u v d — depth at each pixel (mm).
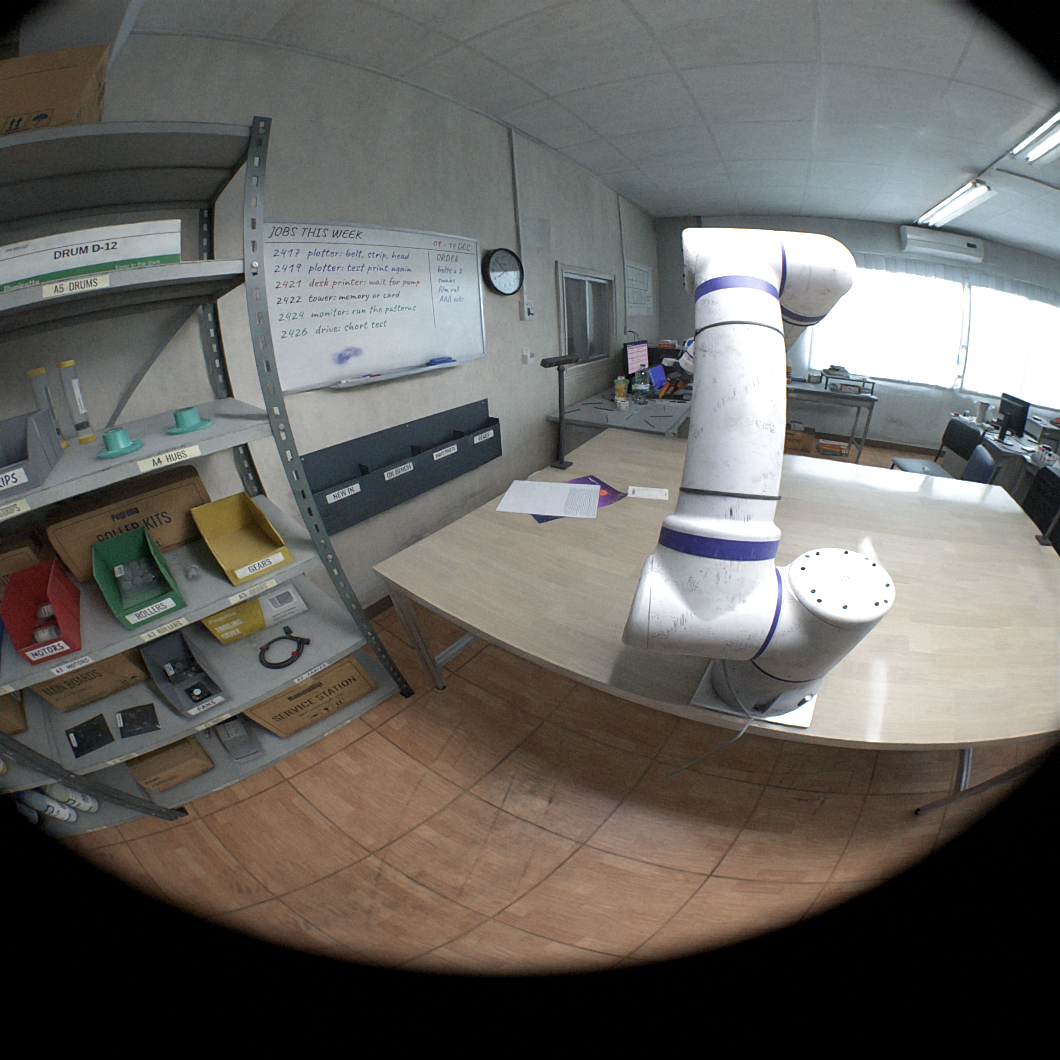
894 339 2342
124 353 634
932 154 680
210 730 570
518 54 812
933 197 1130
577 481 1213
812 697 281
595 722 841
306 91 717
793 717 280
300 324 1012
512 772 653
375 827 389
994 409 1729
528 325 1950
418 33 631
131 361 653
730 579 339
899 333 2293
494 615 636
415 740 779
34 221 305
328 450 1179
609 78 963
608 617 607
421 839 362
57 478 311
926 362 2174
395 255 1217
